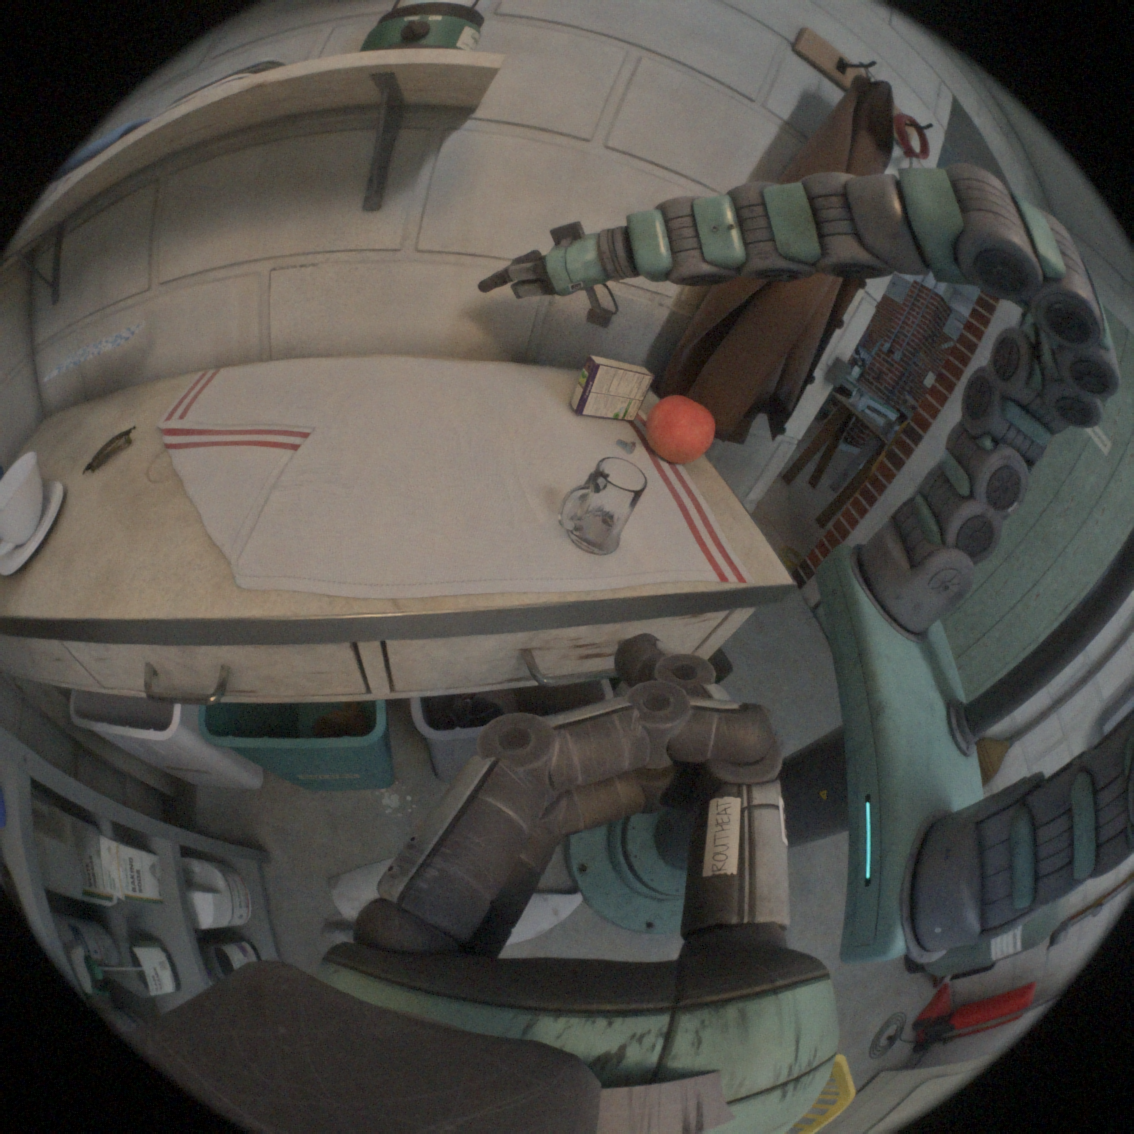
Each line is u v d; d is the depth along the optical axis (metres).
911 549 0.423
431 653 0.345
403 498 0.333
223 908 0.384
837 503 2.291
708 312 0.495
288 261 0.348
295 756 0.550
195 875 0.405
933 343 2.912
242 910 0.450
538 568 0.323
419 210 0.364
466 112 0.261
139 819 0.249
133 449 0.269
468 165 0.328
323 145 0.232
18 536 0.112
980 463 0.297
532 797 0.077
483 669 0.392
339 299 0.420
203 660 0.262
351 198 0.313
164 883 0.250
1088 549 0.495
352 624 0.257
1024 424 0.230
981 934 0.099
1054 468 0.617
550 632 0.369
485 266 0.457
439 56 0.111
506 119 0.282
